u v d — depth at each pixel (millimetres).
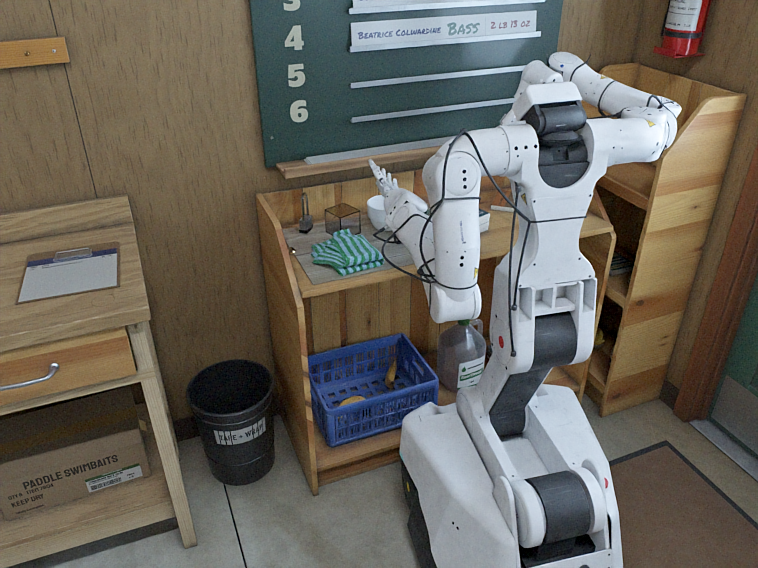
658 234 1988
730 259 2005
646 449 2222
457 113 2042
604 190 2415
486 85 2033
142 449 1798
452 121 2049
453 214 1233
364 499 2049
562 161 1304
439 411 1910
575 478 1522
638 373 2318
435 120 2024
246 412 1917
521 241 1414
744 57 1830
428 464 1709
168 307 1999
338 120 1897
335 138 1922
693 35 1884
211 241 1947
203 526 1959
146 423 2038
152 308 1979
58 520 1714
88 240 1706
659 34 2099
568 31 2073
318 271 1750
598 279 2117
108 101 1644
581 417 1829
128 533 1936
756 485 2082
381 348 2412
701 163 1908
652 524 1948
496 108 2089
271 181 1928
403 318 2381
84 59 1575
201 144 1792
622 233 2444
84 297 1460
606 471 1656
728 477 2113
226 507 2022
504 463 1595
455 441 1751
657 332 2240
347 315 2272
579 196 1323
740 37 1828
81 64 1578
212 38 1668
